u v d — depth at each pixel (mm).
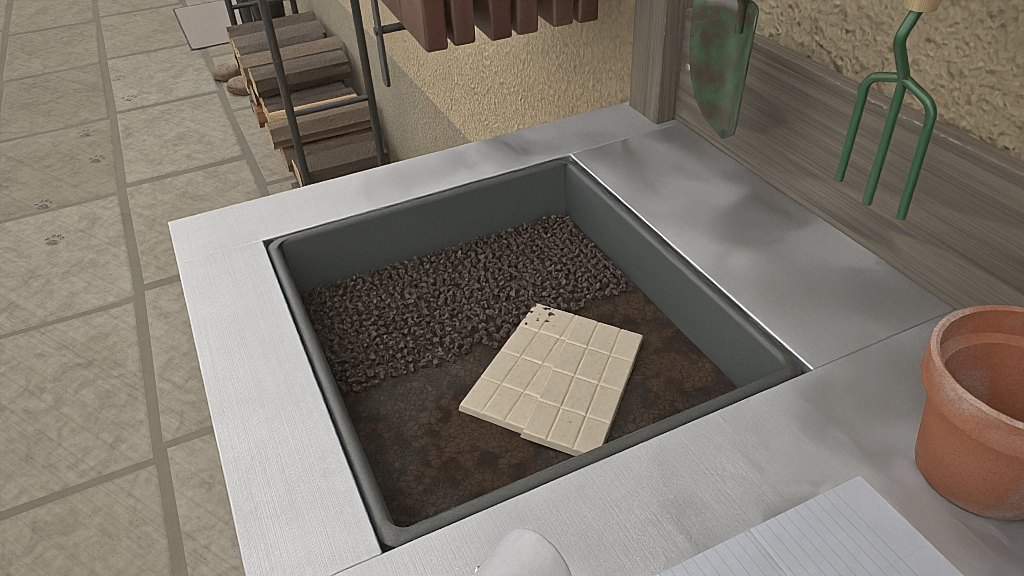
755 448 525
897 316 622
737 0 669
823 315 626
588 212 823
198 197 2477
